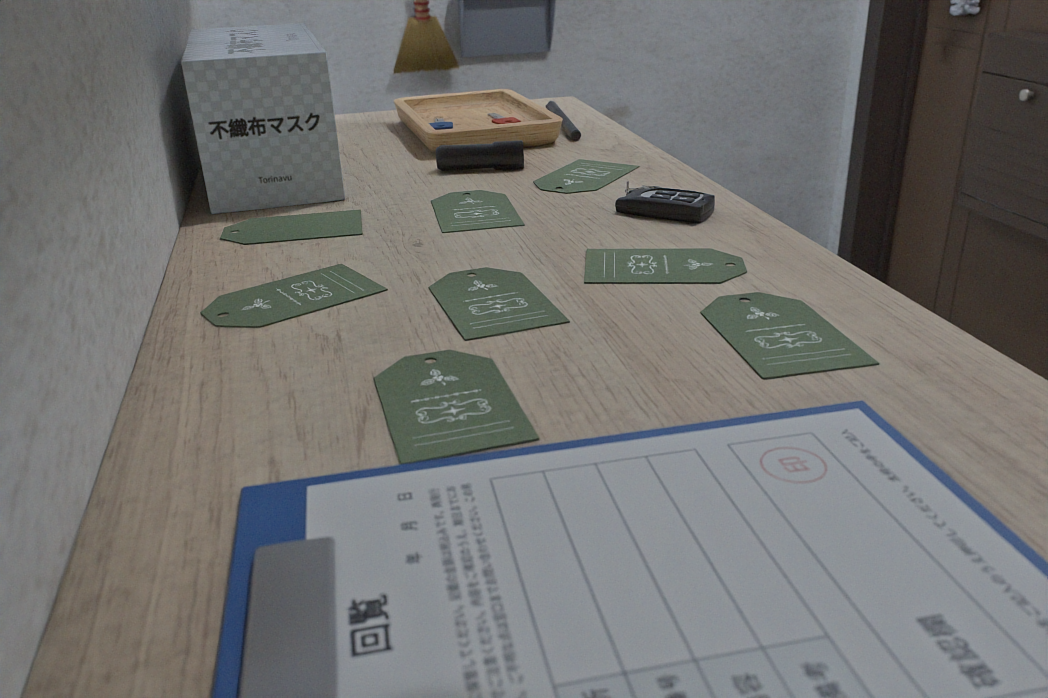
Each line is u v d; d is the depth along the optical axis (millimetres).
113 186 431
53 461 292
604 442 339
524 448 337
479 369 401
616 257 524
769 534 285
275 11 1954
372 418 367
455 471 323
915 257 2335
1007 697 226
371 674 238
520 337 432
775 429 342
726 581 266
